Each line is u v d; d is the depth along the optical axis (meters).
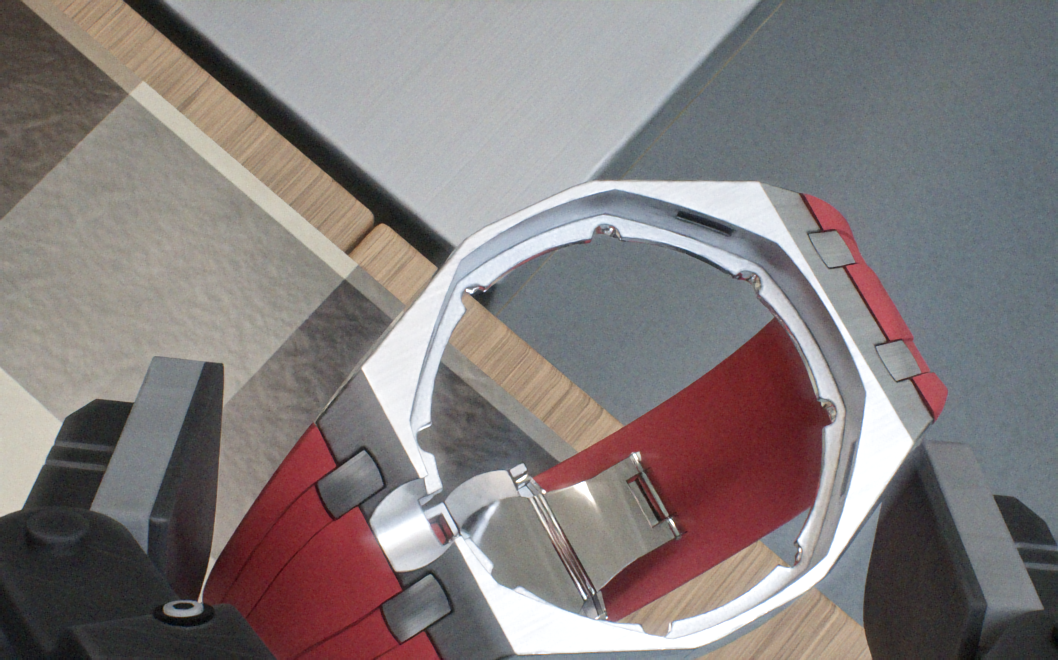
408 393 0.190
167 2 0.518
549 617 0.185
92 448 0.193
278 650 0.201
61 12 0.446
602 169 0.520
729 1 0.539
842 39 1.499
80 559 0.162
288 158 0.444
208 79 0.448
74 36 0.444
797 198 0.207
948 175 1.476
